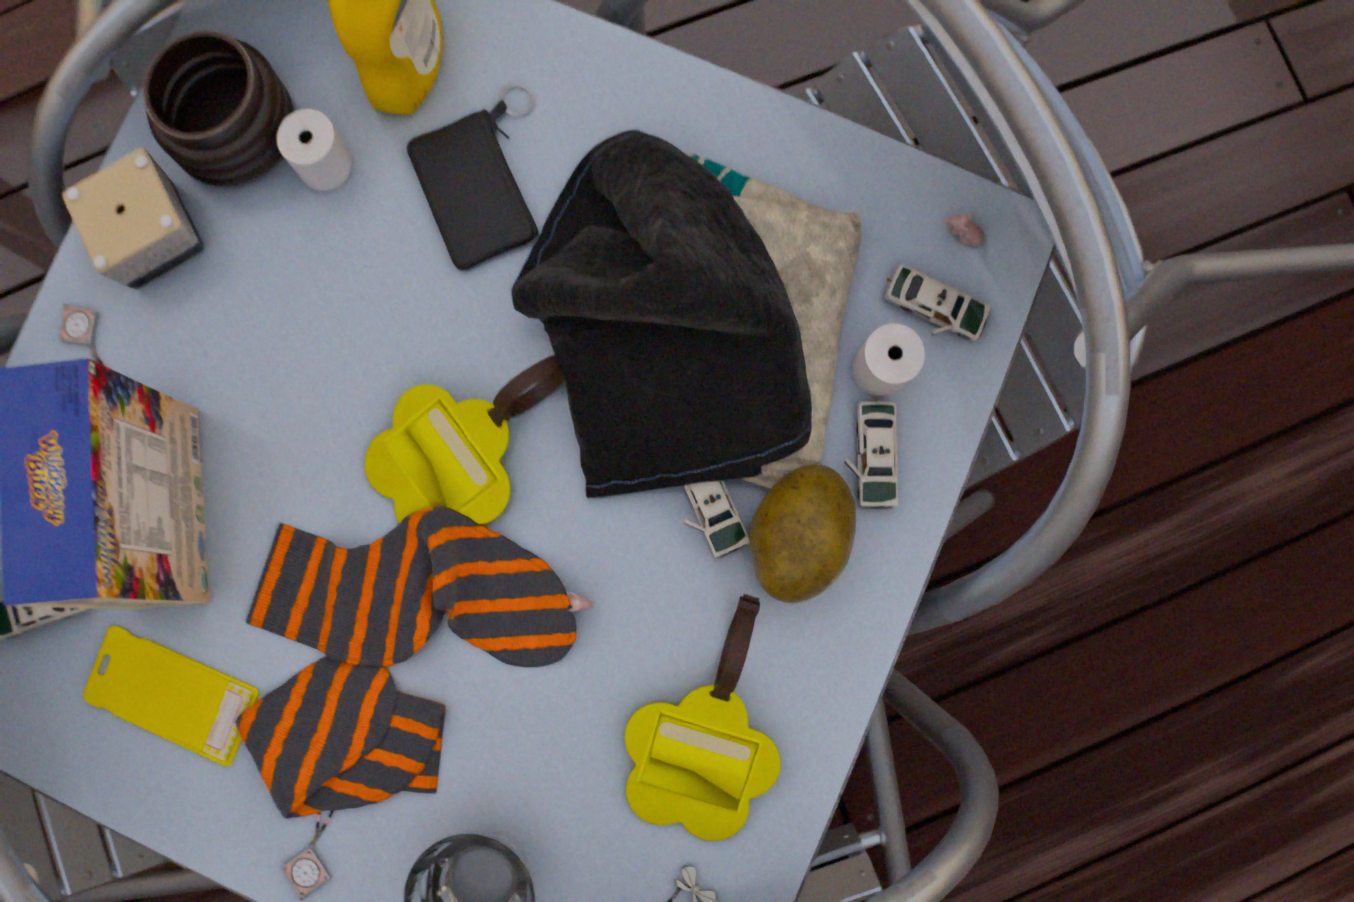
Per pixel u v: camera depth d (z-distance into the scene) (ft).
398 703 2.929
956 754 3.288
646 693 2.974
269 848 2.922
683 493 3.033
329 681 2.946
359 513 3.022
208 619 2.988
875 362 2.882
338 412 3.052
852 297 3.094
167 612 2.989
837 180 3.131
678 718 2.905
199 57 3.006
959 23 2.525
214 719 2.953
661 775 2.914
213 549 3.009
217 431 3.044
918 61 3.745
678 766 2.911
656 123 3.146
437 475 2.991
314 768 2.893
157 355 3.067
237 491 3.026
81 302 3.082
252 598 2.995
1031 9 3.439
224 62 3.074
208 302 3.084
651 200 2.858
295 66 3.161
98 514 2.386
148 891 4.771
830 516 2.804
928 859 2.773
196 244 3.029
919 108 3.789
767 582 2.833
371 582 2.983
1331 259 3.839
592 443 2.970
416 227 3.109
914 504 3.033
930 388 3.068
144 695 2.956
